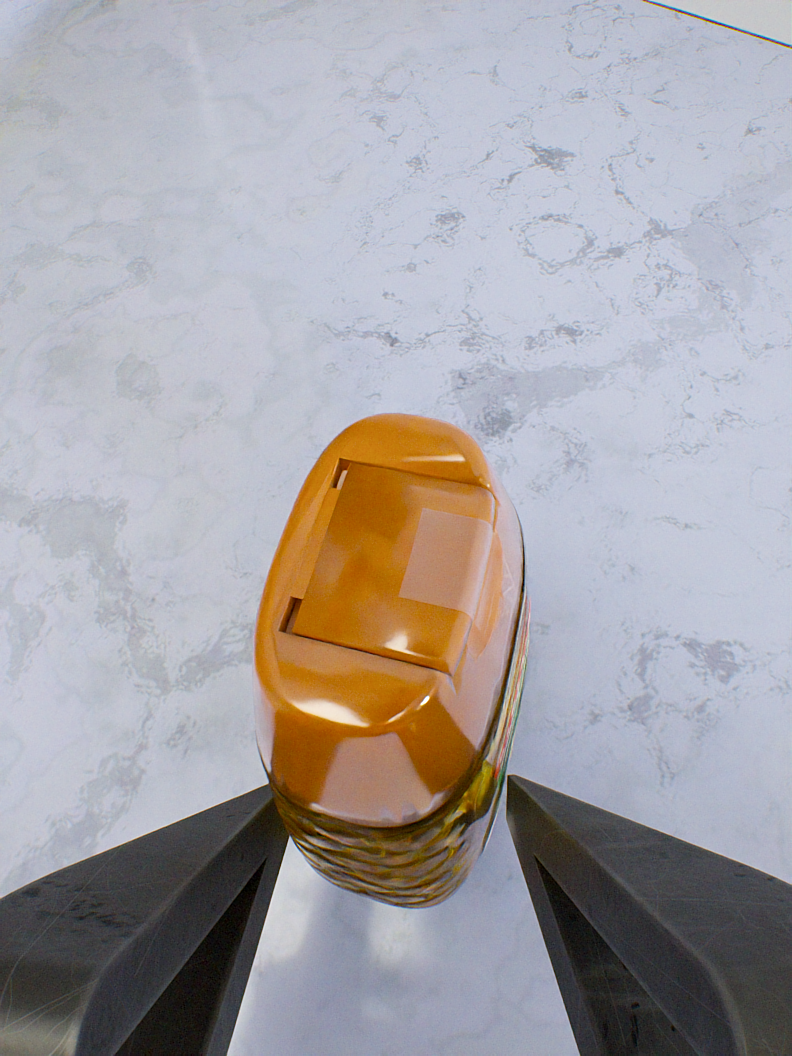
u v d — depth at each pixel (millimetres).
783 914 71
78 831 173
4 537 216
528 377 222
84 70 337
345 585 76
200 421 228
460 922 156
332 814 85
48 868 170
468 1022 147
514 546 91
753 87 277
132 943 69
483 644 80
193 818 108
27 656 197
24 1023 60
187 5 355
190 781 176
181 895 82
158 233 274
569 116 280
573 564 192
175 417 230
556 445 210
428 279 247
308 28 332
